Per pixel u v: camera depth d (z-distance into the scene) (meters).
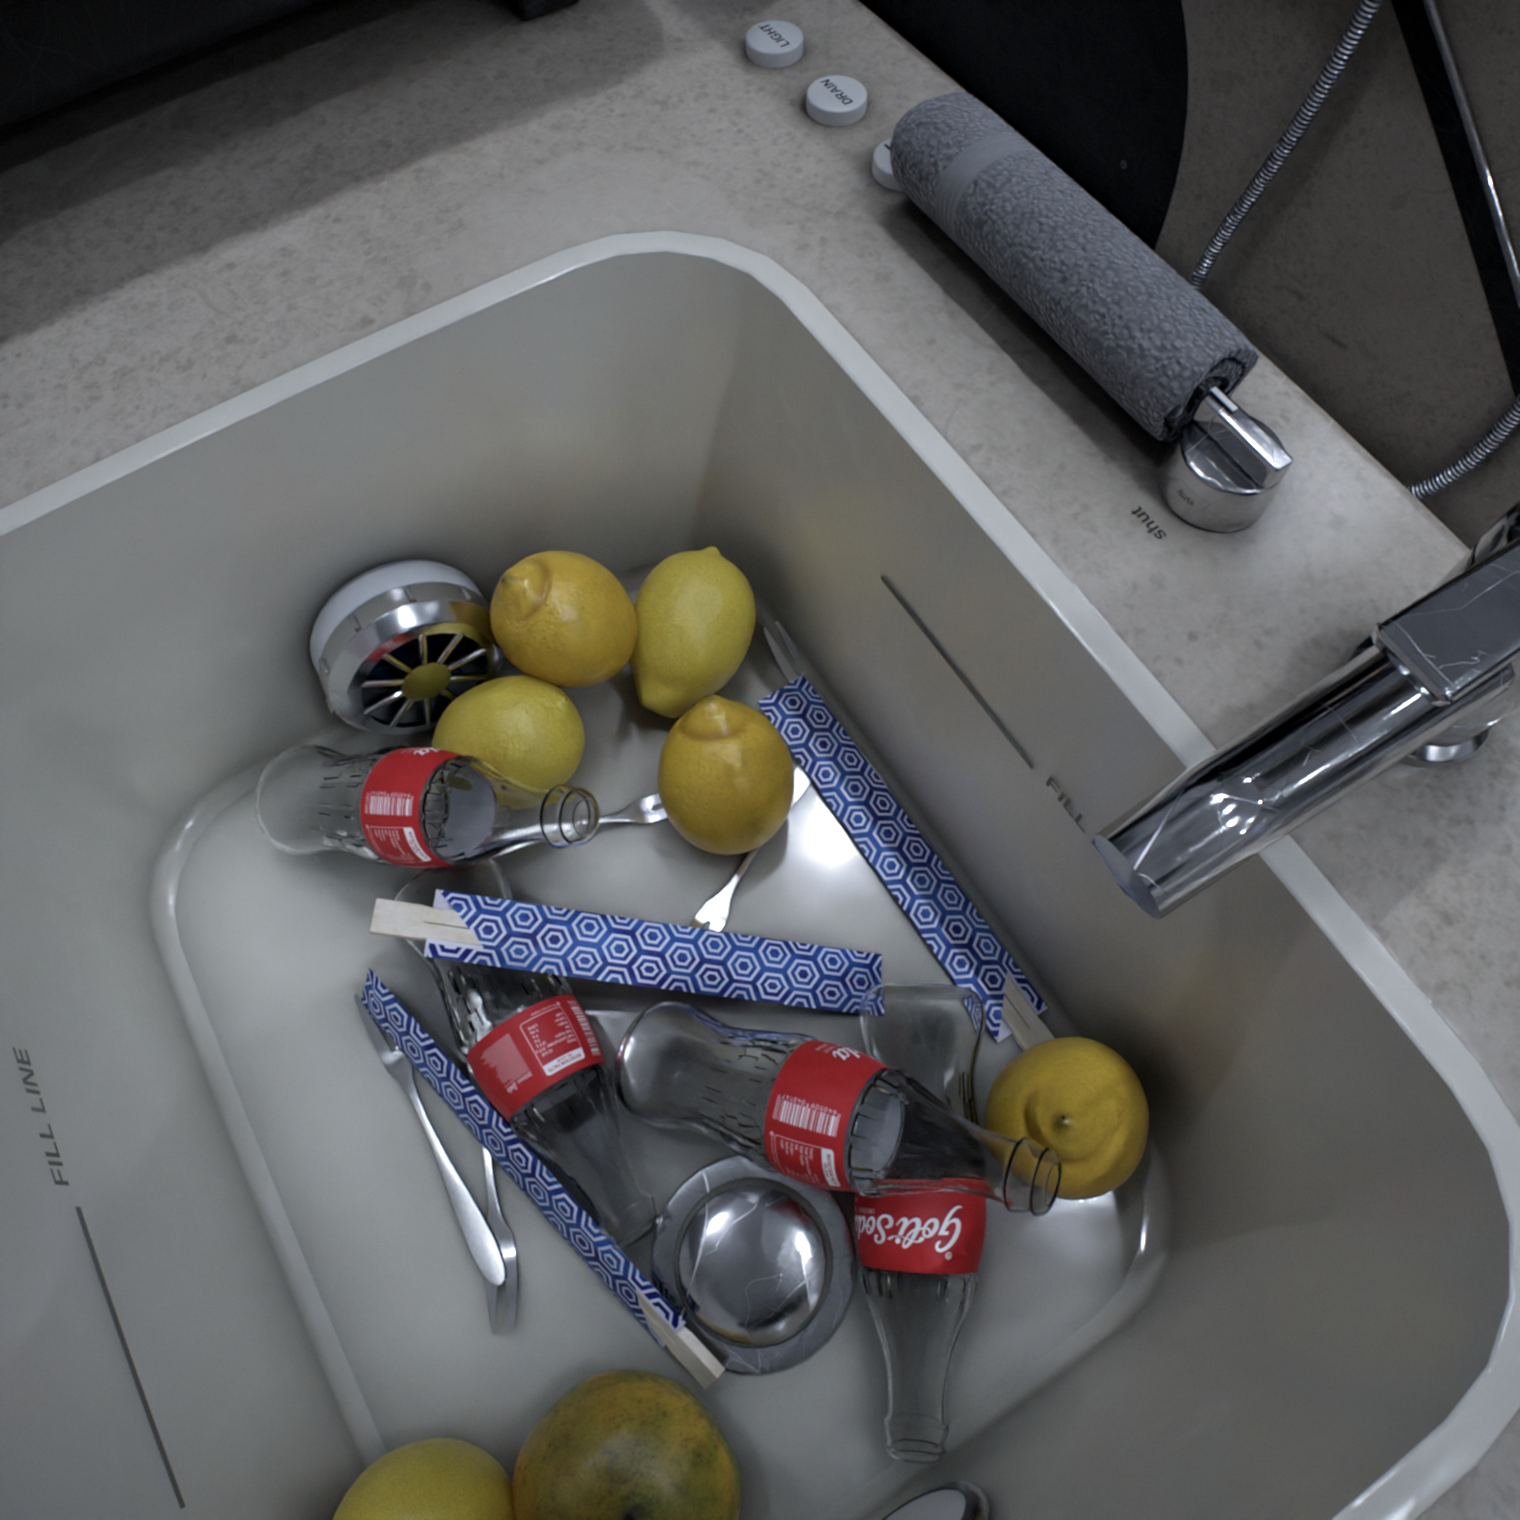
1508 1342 0.240
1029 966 0.459
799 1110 0.362
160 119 0.442
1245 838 0.224
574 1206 0.404
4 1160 0.307
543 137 0.428
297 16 0.472
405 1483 0.327
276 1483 0.334
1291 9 0.718
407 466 0.424
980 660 0.381
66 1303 0.297
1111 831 0.233
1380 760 0.239
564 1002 0.424
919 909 0.471
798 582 0.492
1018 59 0.987
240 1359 0.356
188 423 0.367
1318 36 0.711
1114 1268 0.413
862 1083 0.362
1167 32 0.826
